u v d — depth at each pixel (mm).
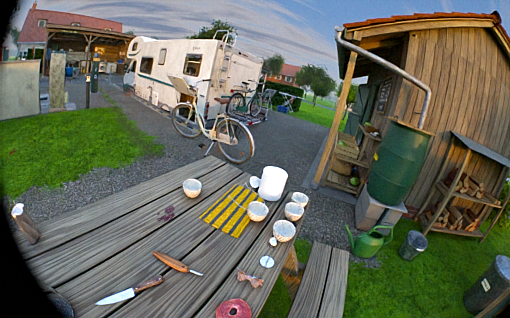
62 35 3562
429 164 1701
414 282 792
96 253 199
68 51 4590
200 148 2661
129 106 3452
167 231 433
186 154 2328
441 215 1388
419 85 1460
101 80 5485
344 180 2514
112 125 2220
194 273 323
